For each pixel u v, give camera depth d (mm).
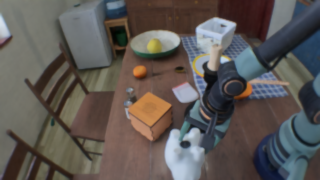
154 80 802
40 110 1511
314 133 272
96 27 1794
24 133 1234
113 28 2279
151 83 789
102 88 1938
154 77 818
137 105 562
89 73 2184
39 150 1358
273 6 2007
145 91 753
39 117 1483
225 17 2363
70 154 1333
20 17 1175
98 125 1003
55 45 1813
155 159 522
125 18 1923
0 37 1073
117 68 2202
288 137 339
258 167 438
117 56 2425
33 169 532
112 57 2318
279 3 1961
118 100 726
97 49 2002
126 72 866
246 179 436
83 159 1298
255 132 551
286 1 1918
